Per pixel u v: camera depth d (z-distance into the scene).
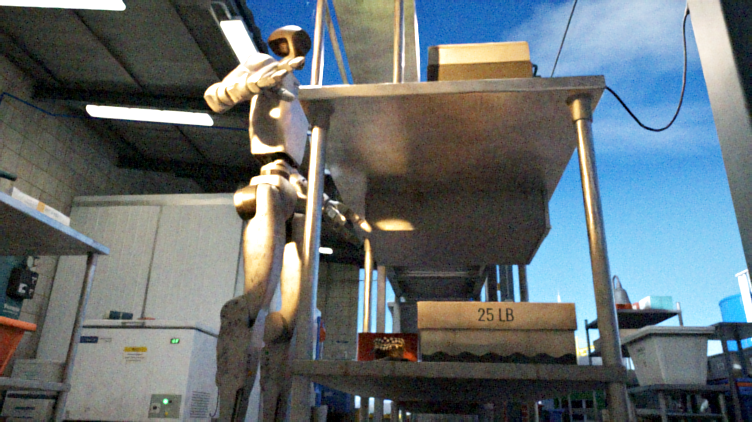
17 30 4.859
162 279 5.705
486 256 2.089
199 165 6.950
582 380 1.074
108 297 5.704
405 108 1.372
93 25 4.589
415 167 1.689
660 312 4.817
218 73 4.983
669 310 4.814
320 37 1.439
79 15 4.448
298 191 1.829
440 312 1.256
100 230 5.996
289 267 1.621
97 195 6.652
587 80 1.274
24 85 5.496
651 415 4.434
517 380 1.096
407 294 3.530
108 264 5.837
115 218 6.027
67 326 5.643
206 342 4.948
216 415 5.150
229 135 6.134
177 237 5.854
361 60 2.101
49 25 4.668
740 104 1.218
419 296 3.517
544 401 11.958
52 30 4.709
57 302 5.750
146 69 5.101
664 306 4.932
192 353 4.664
